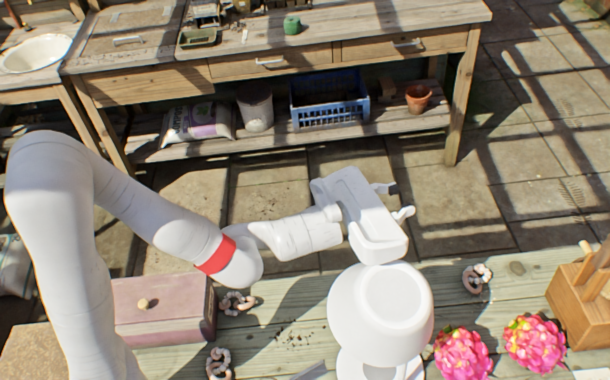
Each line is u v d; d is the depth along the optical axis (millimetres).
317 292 1218
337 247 2255
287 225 764
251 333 1159
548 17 3479
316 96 2609
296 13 2086
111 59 1982
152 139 2617
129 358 898
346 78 2788
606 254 893
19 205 507
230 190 2600
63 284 607
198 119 2527
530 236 2176
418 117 2497
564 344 1055
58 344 1261
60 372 1205
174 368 1119
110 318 712
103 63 1969
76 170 530
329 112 2484
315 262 2213
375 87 2704
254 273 739
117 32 2154
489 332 1094
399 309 775
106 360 753
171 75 2058
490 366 975
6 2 2297
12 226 2599
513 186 2394
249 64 2039
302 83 2799
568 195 2312
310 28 1978
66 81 2099
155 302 1098
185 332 1115
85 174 543
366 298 780
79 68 1973
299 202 2485
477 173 2483
